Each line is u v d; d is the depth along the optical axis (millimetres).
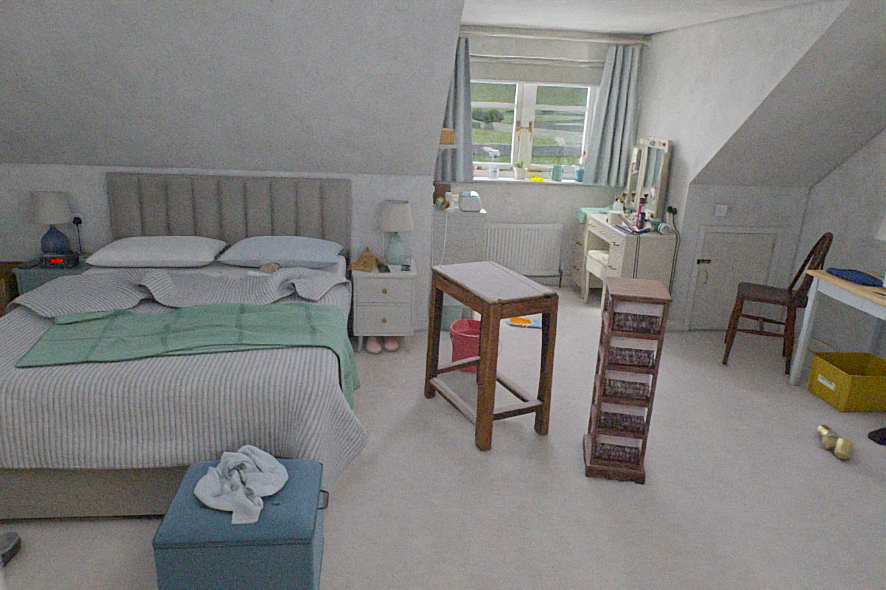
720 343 4606
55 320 2681
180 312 2853
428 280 4487
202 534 1856
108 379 2285
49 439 2248
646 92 5176
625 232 4563
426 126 3754
